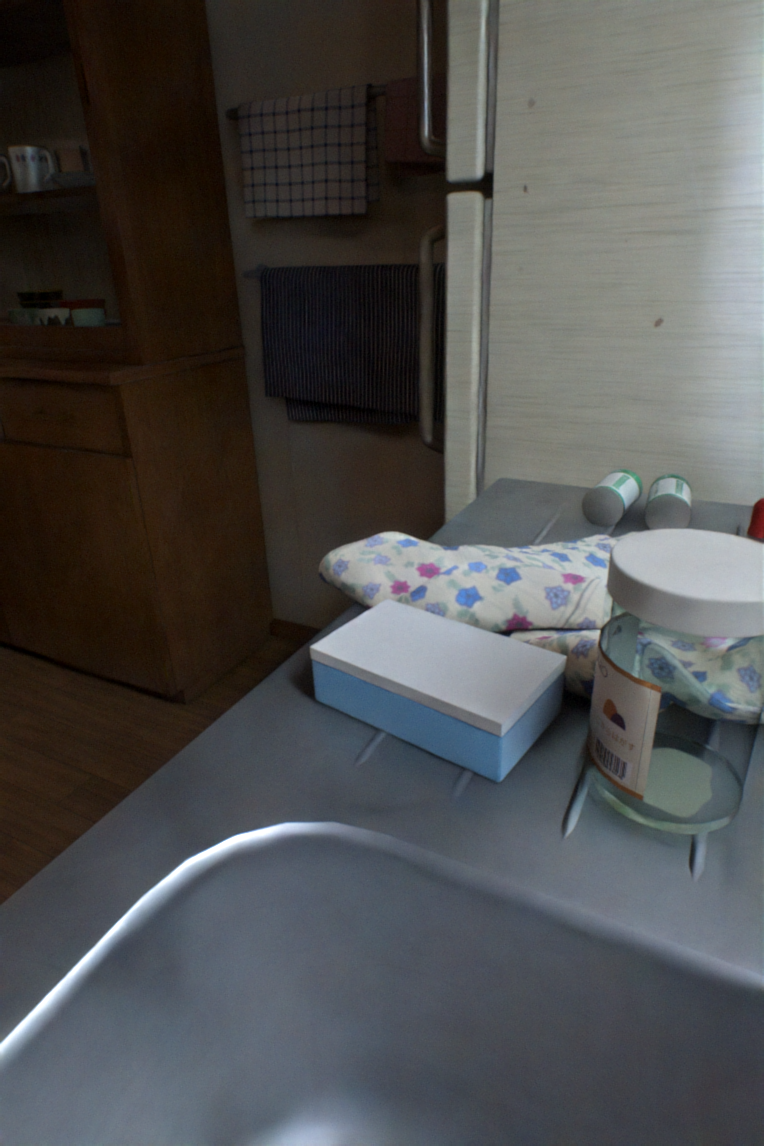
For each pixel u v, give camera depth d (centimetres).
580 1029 26.3
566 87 66.3
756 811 29.1
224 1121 31.0
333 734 34.7
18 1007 22.4
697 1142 25.4
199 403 161.5
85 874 27.2
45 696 183.0
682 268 67.6
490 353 79.6
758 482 71.8
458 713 31.0
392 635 36.7
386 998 31.0
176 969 27.4
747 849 27.3
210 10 144.6
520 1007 27.4
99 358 149.8
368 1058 32.8
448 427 85.6
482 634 36.5
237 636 189.9
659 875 26.3
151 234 140.9
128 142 132.4
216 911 28.5
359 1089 33.1
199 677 180.0
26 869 130.8
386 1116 32.7
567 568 46.0
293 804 30.3
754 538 55.7
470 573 42.7
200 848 28.3
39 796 148.6
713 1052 23.8
